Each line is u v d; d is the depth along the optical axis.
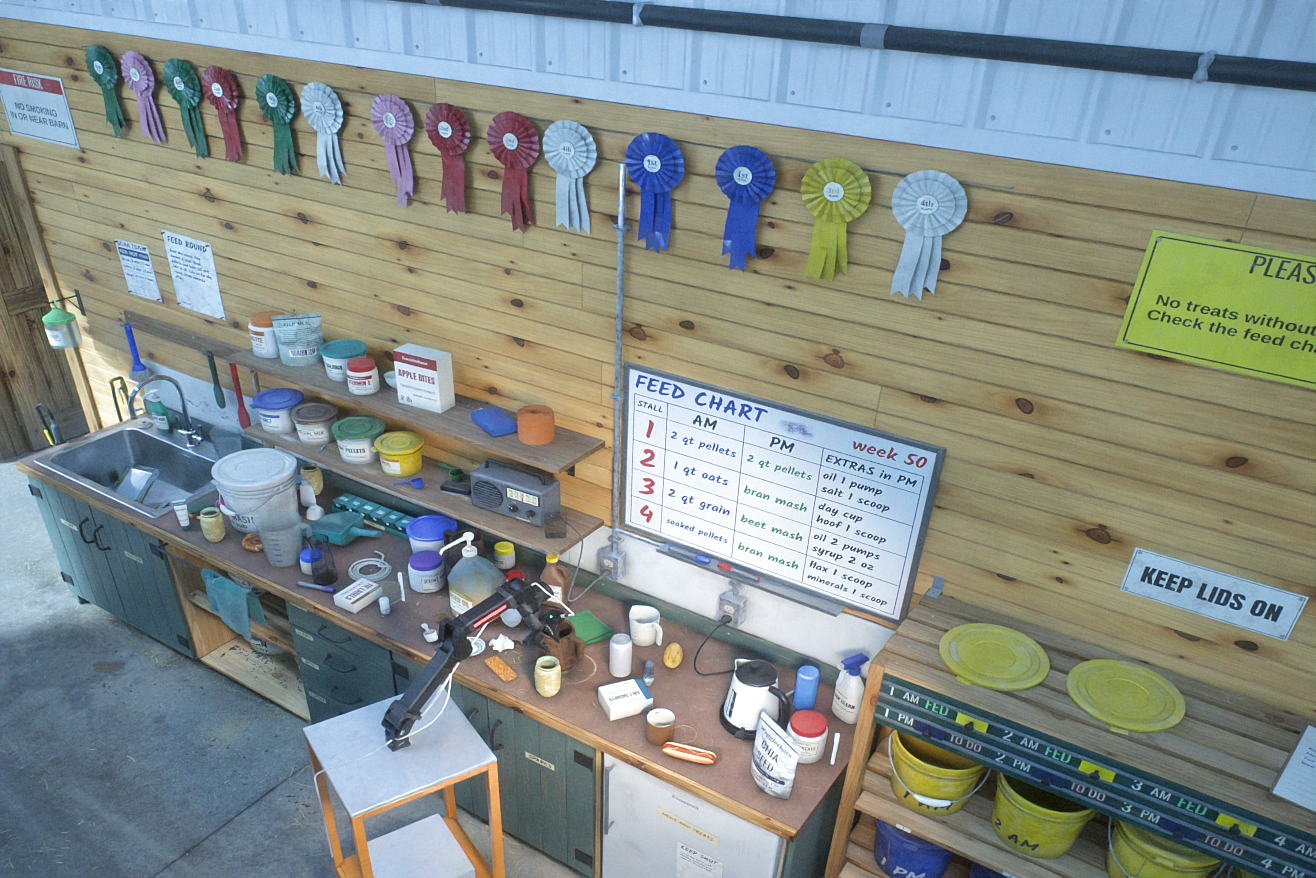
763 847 2.881
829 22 2.249
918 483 2.749
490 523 3.452
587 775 3.182
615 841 3.276
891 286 2.542
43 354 5.925
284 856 3.617
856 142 2.420
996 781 2.998
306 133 3.387
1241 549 2.383
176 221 4.000
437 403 3.434
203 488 4.547
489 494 3.454
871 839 3.203
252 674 4.308
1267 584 2.388
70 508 4.326
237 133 3.539
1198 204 2.100
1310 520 2.271
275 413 3.909
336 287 3.682
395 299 3.534
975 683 2.542
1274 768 2.329
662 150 2.668
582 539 3.389
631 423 3.201
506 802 3.527
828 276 2.590
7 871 3.531
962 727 2.550
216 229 3.887
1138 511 2.473
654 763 2.949
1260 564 2.375
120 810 3.776
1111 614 2.640
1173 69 1.939
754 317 2.796
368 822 3.758
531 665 3.308
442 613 3.532
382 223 3.394
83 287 4.607
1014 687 2.522
